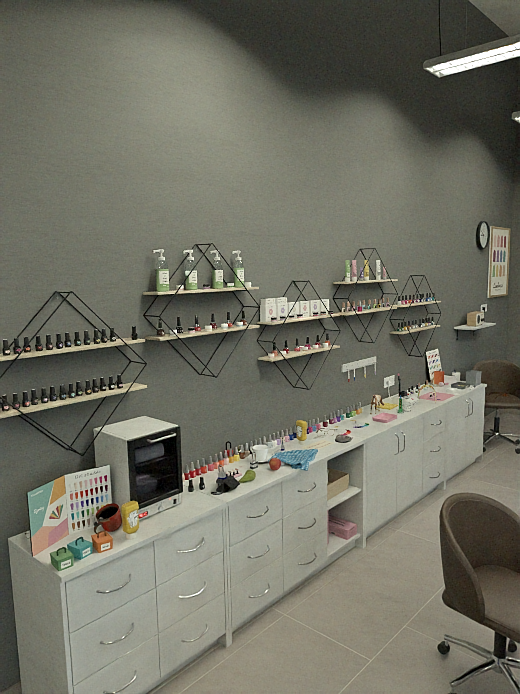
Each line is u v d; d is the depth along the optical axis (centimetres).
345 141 383.3
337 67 369.4
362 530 356.8
